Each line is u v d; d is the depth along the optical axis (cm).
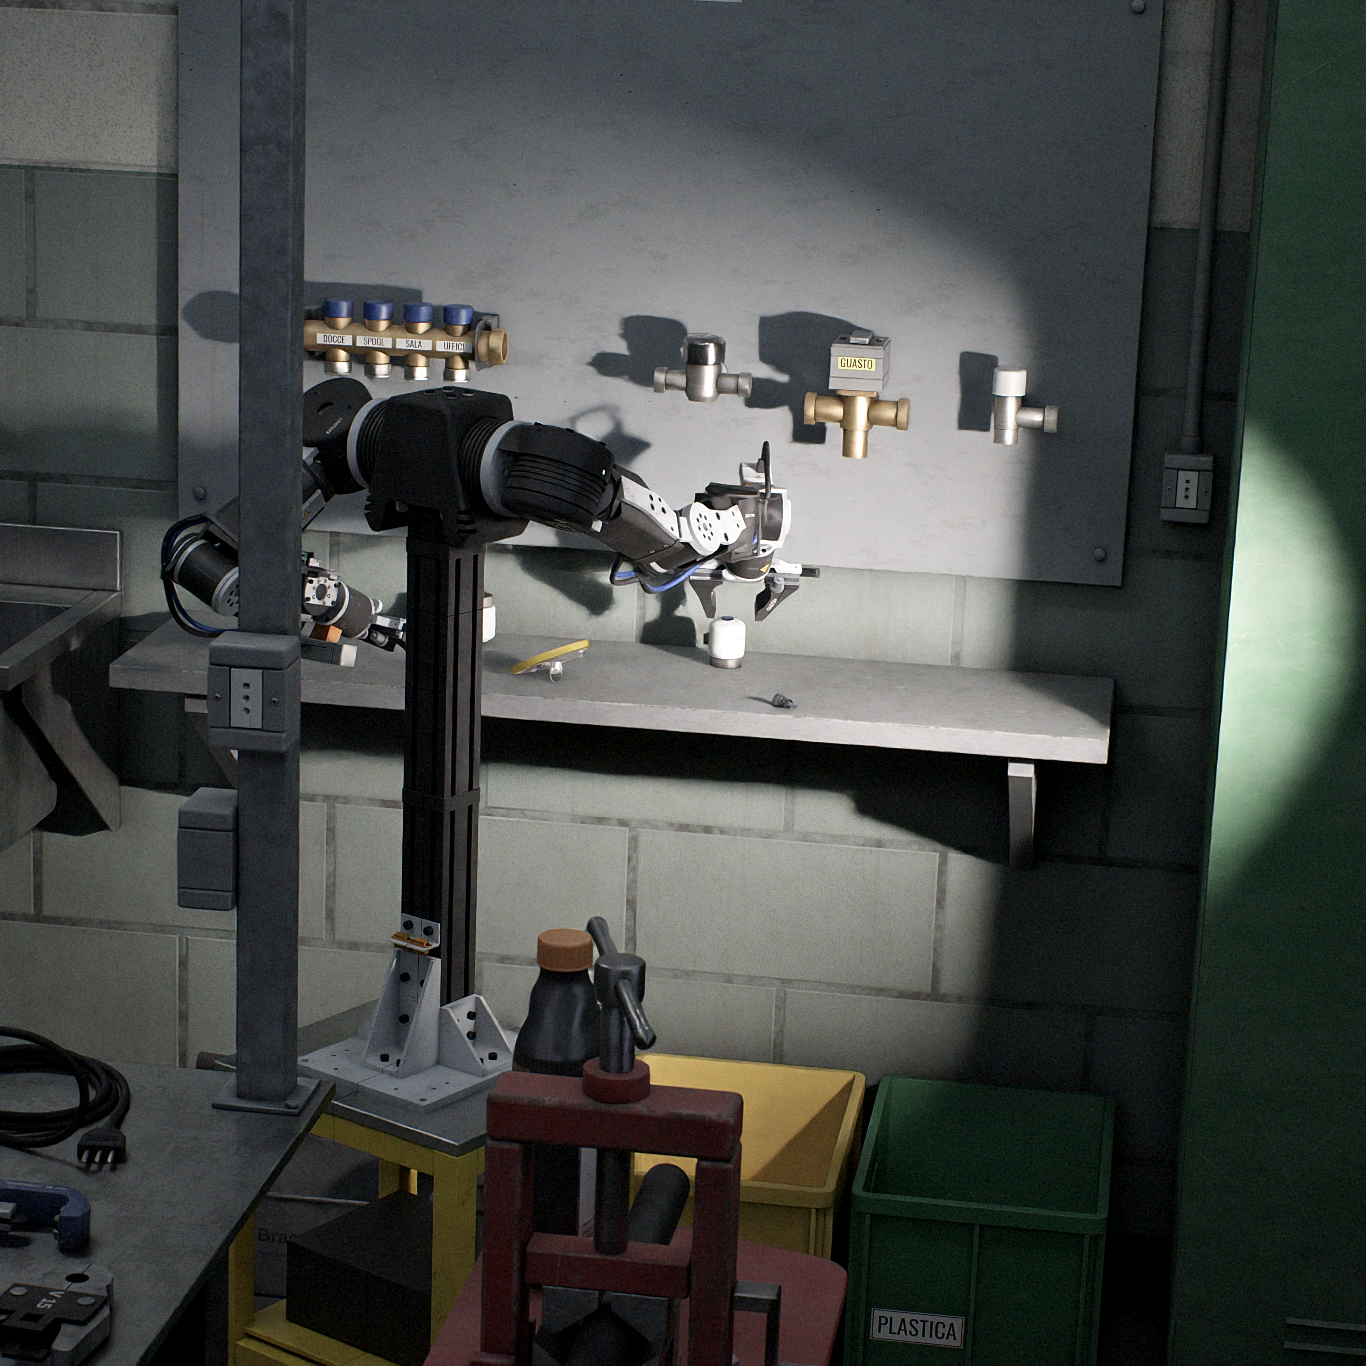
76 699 412.7
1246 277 389.5
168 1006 440.0
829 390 404.2
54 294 418.4
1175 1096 421.5
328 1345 376.2
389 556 420.0
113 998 440.9
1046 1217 382.8
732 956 426.1
